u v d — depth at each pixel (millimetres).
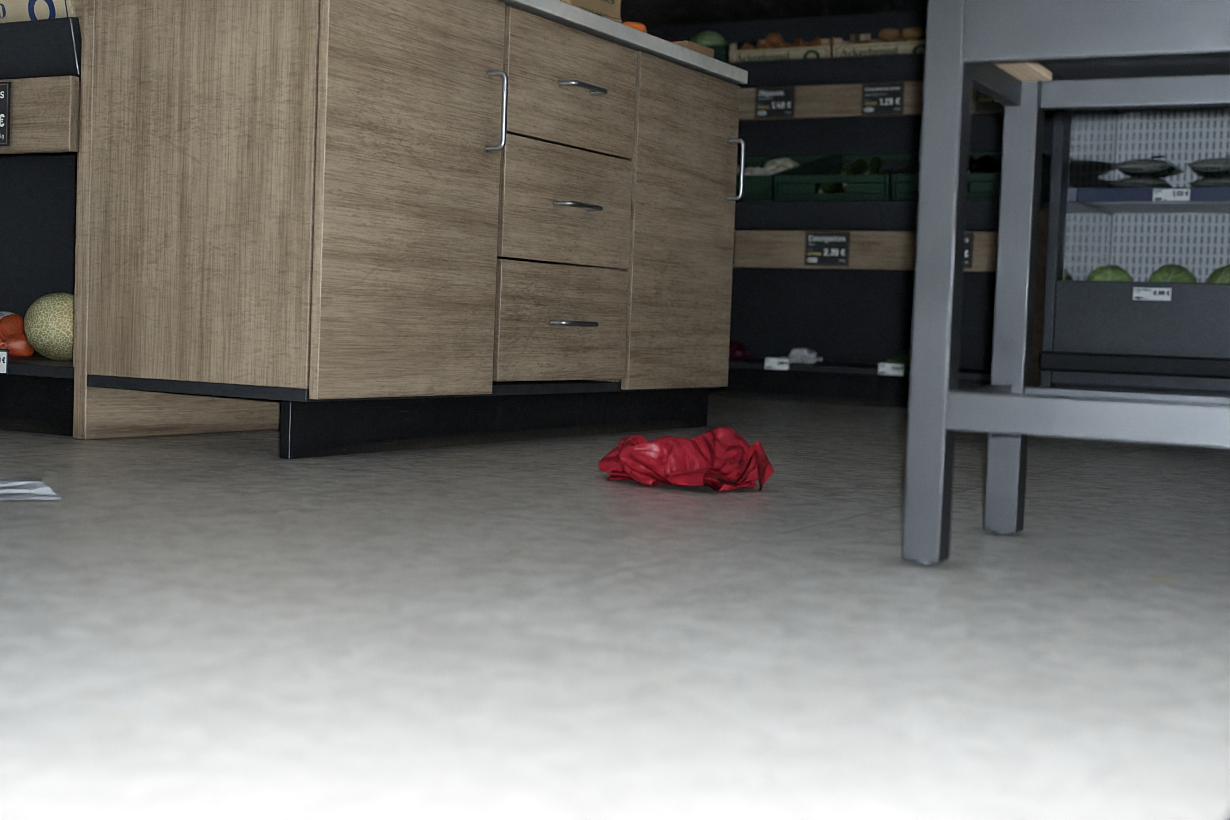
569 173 3090
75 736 842
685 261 3539
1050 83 1848
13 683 954
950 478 1609
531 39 2946
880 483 2481
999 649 1178
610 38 3207
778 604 1337
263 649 1079
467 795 764
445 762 820
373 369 2596
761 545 1704
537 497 2093
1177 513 2198
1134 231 5608
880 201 5238
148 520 1716
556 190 3053
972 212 5100
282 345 2506
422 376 2713
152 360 2639
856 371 5323
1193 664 1149
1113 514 2154
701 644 1154
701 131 3570
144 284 2643
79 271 2714
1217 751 902
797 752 866
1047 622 1299
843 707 975
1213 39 1461
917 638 1209
